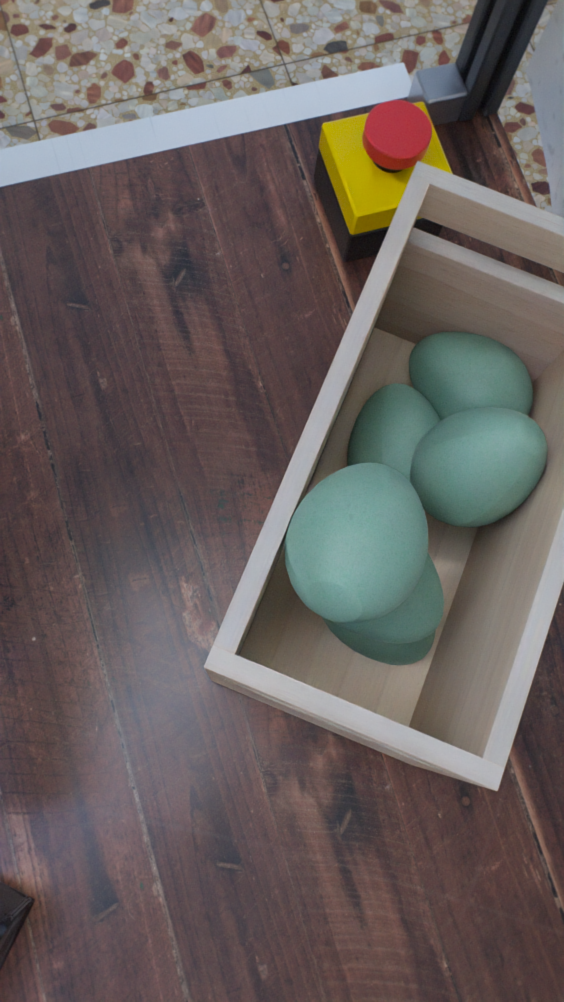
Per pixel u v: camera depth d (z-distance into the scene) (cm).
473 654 39.0
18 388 50.2
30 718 45.6
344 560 30.8
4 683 46.0
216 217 53.8
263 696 36.6
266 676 32.0
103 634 46.9
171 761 45.5
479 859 45.2
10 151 54.4
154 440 49.9
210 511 49.0
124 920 43.4
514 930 44.5
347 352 35.5
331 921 44.0
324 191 53.2
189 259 53.0
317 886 44.4
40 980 42.5
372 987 43.4
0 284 51.8
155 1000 42.6
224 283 52.7
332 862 44.7
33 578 47.5
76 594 47.4
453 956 44.0
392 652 43.2
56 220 53.1
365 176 49.0
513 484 38.3
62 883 43.7
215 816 44.9
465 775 31.5
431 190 38.2
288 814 45.2
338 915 44.1
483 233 39.6
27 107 137.4
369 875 44.7
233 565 48.3
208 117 56.0
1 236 52.6
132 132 55.3
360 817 45.4
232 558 48.4
